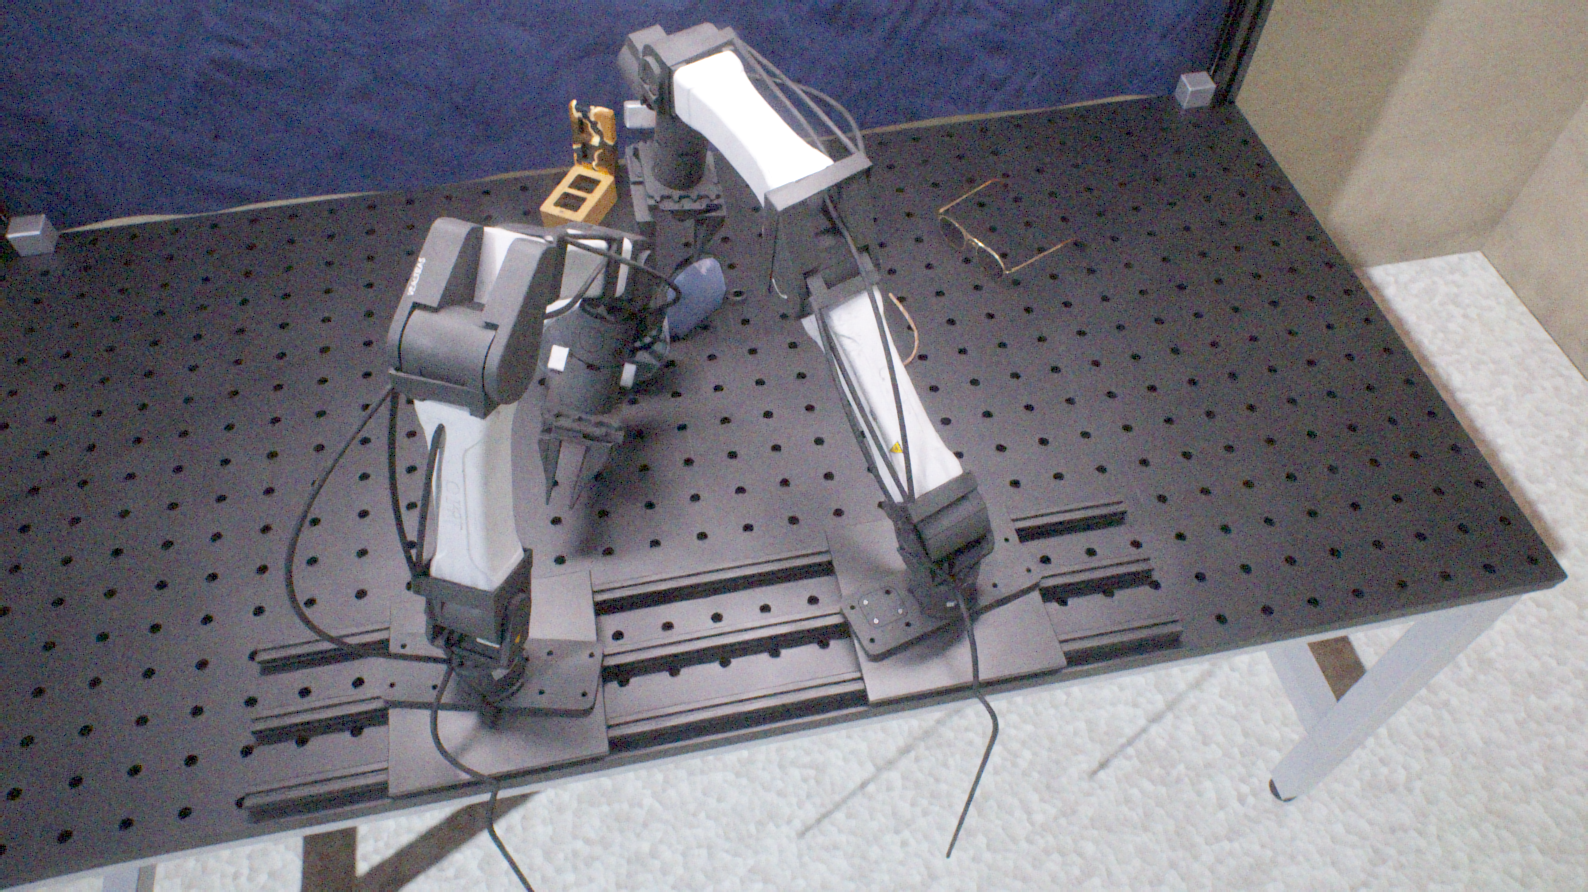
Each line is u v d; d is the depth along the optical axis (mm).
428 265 838
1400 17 1934
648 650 1108
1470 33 1996
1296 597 1170
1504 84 2115
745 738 1088
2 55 1296
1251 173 1572
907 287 1436
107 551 1191
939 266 1459
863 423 1052
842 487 1248
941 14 1505
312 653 1105
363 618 1146
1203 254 1483
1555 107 2195
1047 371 1353
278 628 1139
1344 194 2271
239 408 1308
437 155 1506
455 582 955
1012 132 1624
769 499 1237
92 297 1412
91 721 1078
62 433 1284
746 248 1477
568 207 1489
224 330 1381
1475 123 2184
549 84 1460
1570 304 2301
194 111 1391
